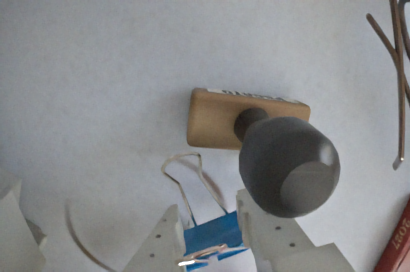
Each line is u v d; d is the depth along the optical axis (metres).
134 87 0.115
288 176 0.062
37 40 0.094
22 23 0.089
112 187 0.125
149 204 0.133
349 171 0.165
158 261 0.066
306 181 0.064
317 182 0.065
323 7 0.129
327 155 0.065
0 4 0.082
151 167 0.128
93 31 0.102
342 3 0.132
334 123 0.151
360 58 0.144
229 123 0.113
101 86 0.110
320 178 0.065
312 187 0.065
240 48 0.124
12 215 0.074
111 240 0.132
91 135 0.115
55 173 0.113
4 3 0.083
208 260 0.106
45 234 0.119
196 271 0.155
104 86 0.111
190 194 0.138
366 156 0.166
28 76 0.097
